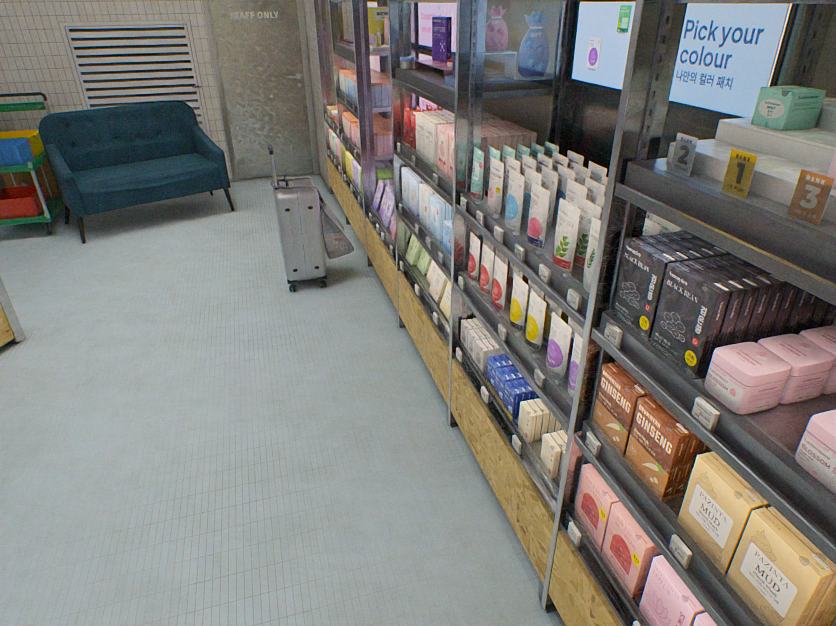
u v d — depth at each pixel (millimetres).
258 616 1731
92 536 1997
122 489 2189
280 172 6047
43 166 4841
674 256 1042
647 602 1241
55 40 4955
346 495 2151
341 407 2617
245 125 5731
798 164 896
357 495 2151
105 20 4989
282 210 3370
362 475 2241
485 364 2062
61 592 1808
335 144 4910
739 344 950
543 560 1691
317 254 3563
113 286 3761
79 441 2432
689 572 1054
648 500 1154
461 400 2269
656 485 1148
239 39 5362
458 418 2348
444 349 2401
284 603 1768
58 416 2580
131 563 1899
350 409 2604
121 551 1941
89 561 1908
